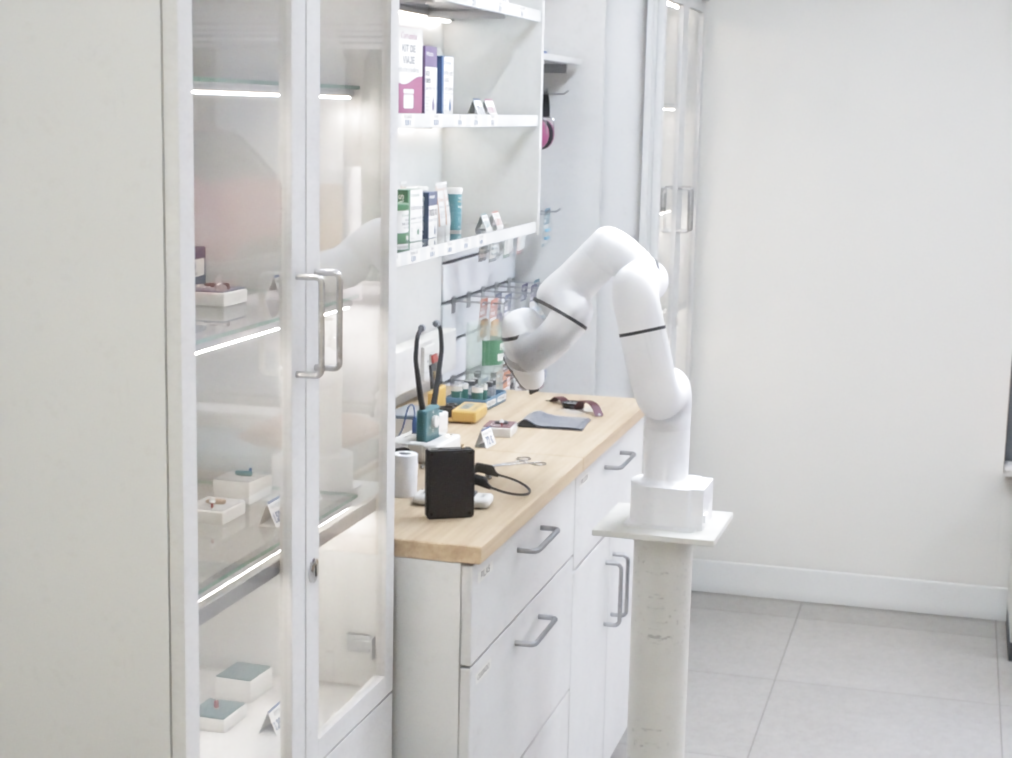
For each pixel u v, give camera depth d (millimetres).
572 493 3174
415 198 3203
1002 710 4361
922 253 5039
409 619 2570
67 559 1865
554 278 2914
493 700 2703
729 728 4195
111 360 1809
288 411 2098
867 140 5032
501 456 3178
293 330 2084
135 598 1848
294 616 2150
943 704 4398
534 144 3822
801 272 5150
